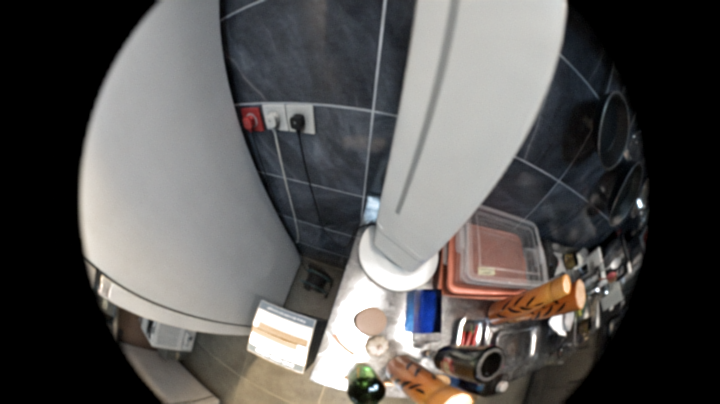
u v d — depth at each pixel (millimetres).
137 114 105
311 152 524
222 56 266
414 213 273
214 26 177
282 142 518
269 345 378
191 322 289
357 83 338
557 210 390
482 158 152
